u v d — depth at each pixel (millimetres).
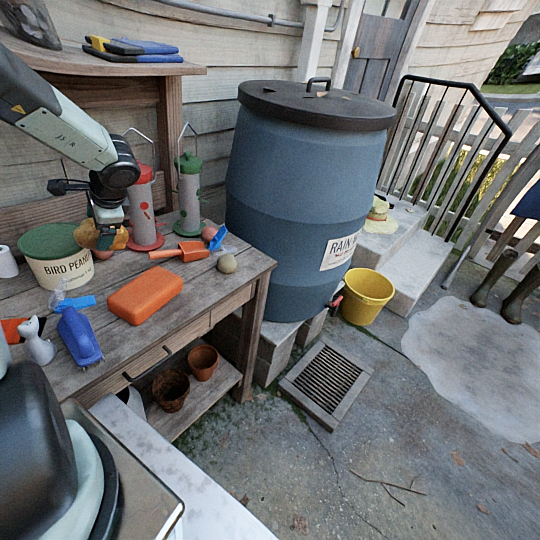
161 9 942
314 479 1301
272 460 1339
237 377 1353
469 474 1408
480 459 1463
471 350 1967
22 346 675
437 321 2139
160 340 743
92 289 830
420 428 1530
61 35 813
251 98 949
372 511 1244
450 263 2740
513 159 2356
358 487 1298
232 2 1103
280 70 1436
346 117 880
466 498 1341
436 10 2367
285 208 1032
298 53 1465
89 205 670
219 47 1140
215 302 849
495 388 1768
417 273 2239
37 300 777
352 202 1058
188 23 1023
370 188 1095
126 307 732
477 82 4445
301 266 1168
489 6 2995
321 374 1659
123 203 672
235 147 1102
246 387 1452
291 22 1293
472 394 1716
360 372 1689
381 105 1063
